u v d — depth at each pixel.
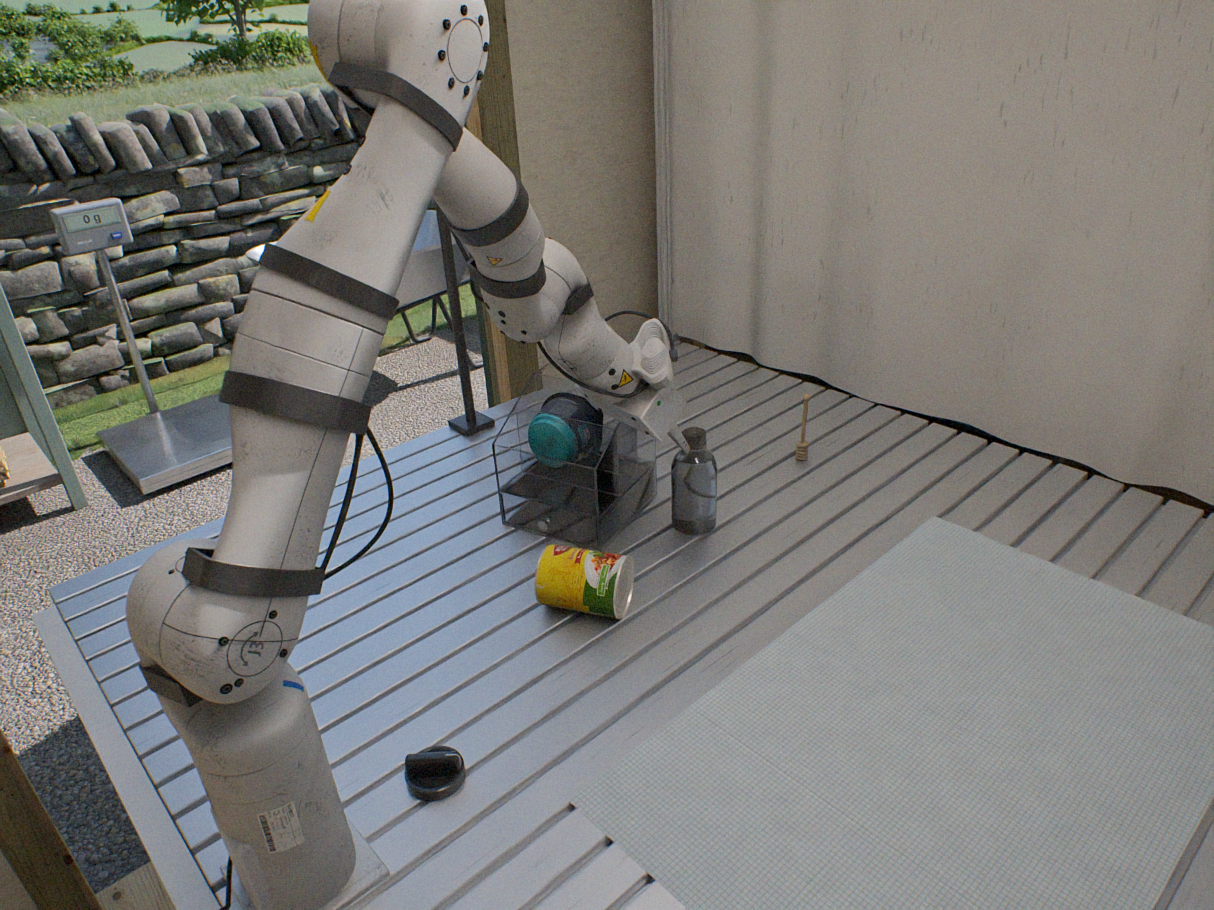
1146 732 0.823
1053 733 0.830
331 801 0.687
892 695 0.886
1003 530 1.134
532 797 0.800
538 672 0.947
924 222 1.313
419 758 0.811
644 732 0.862
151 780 0.852
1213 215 1.027
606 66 1.596
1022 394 1.297
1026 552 1.088
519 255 0.759
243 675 0.559
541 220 1.615
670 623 1.007
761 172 1.511
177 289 3.701
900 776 0.796
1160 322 1.110
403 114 0.536
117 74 43.479
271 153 3.842
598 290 1.777
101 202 2.862
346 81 0.544
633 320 1.879
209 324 3.827
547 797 0.799
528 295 0.797
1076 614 0.979
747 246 1.612
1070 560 1.068
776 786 0.795
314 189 4.009
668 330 0.973
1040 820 0.746
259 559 0.548
